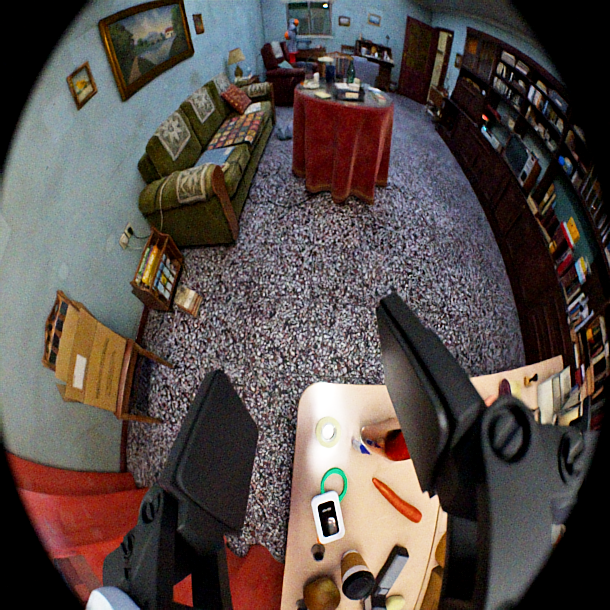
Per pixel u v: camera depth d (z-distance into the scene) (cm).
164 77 91.2
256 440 7.0
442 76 247.5
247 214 166.0
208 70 150.1
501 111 89.4
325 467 34.7
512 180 96.5
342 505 31.2
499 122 102.1
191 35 93.9
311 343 121.4
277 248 149.2
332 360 116.8
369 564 24.3
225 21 132.6
